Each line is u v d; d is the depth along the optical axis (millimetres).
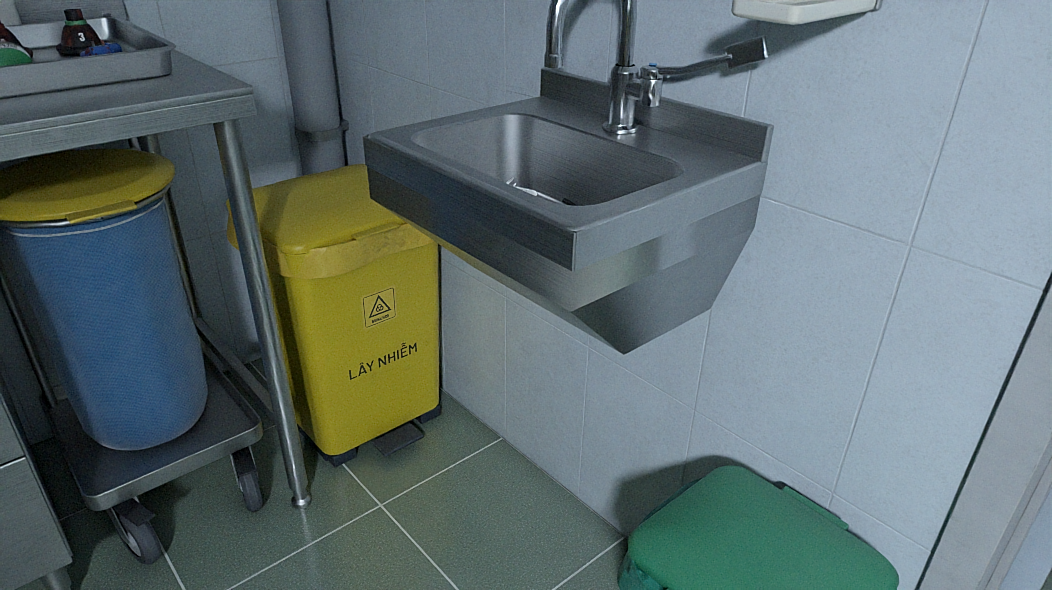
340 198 1502
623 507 1461
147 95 1038
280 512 1540
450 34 1394
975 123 755
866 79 825
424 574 1404
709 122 988
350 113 1814
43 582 1281
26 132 927
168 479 1386
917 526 961
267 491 1593
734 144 969
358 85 1736
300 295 1411
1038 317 759
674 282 946
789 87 899
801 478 1085
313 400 1567
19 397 1664
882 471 975
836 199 900
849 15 817
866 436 976
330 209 1452
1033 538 1007
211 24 1621
